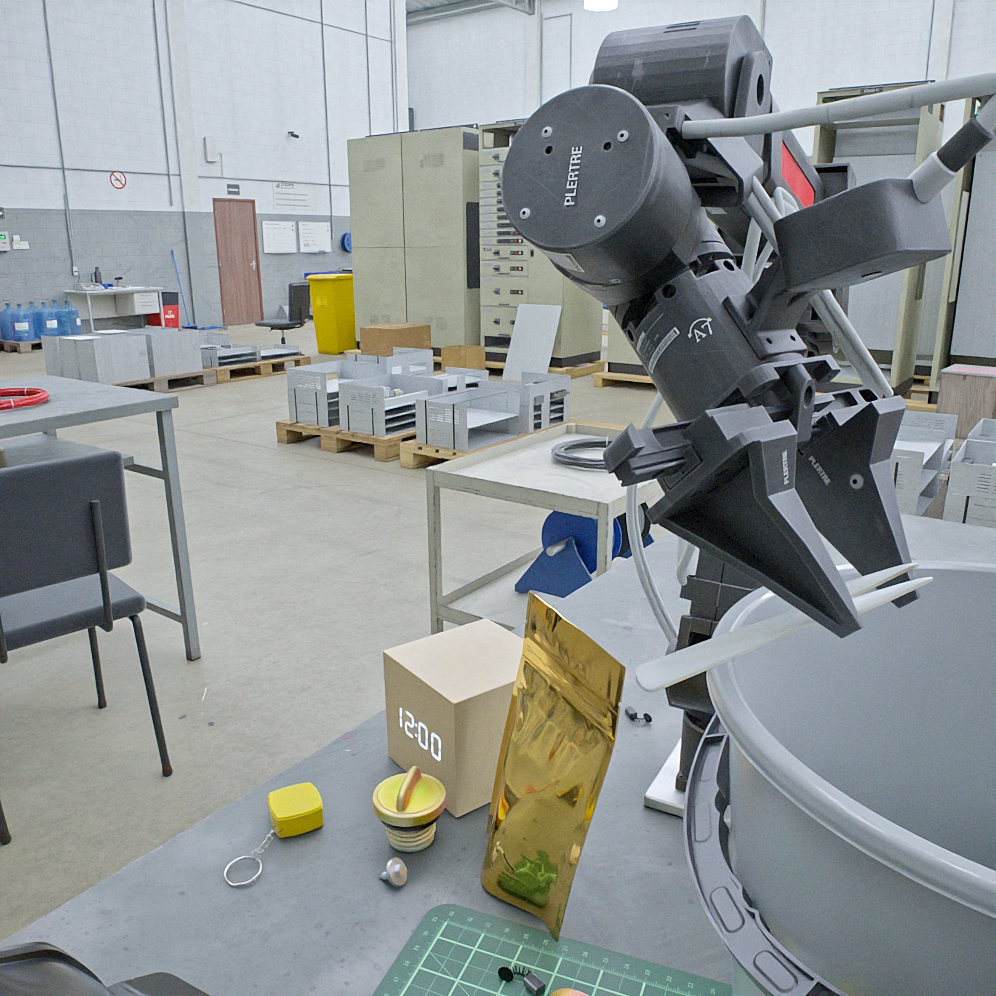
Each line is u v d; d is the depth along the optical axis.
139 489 4.578
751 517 0.322
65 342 7.354
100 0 11.553
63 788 2.022
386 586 3.255
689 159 0.343
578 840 0.496
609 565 1.616
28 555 1.746
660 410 6.725
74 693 2.464
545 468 1.914
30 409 2.253
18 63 10.844
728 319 0.331
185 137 12.956
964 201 7.399
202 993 0.466
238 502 4.335
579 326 8.347
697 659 0.320
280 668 2.619
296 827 0.604
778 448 0.295
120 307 12.385
